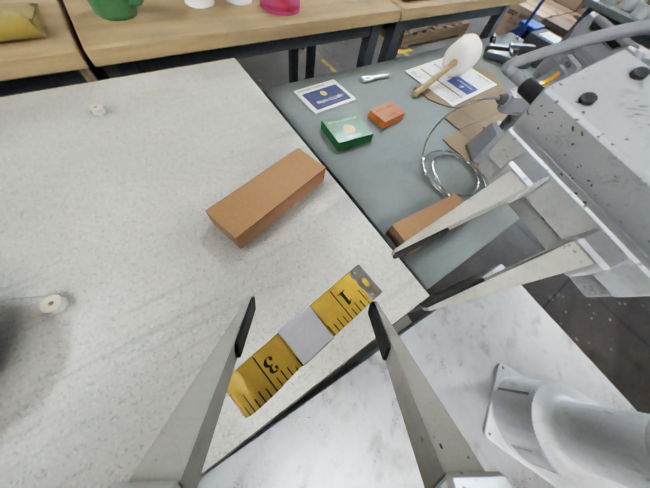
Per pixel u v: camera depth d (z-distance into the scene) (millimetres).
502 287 105
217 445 218
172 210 325
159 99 425
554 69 429
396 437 343
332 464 320
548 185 115
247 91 469
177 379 237
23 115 368
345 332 279
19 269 265
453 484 58
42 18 427
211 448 216
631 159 87
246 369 102
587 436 267
